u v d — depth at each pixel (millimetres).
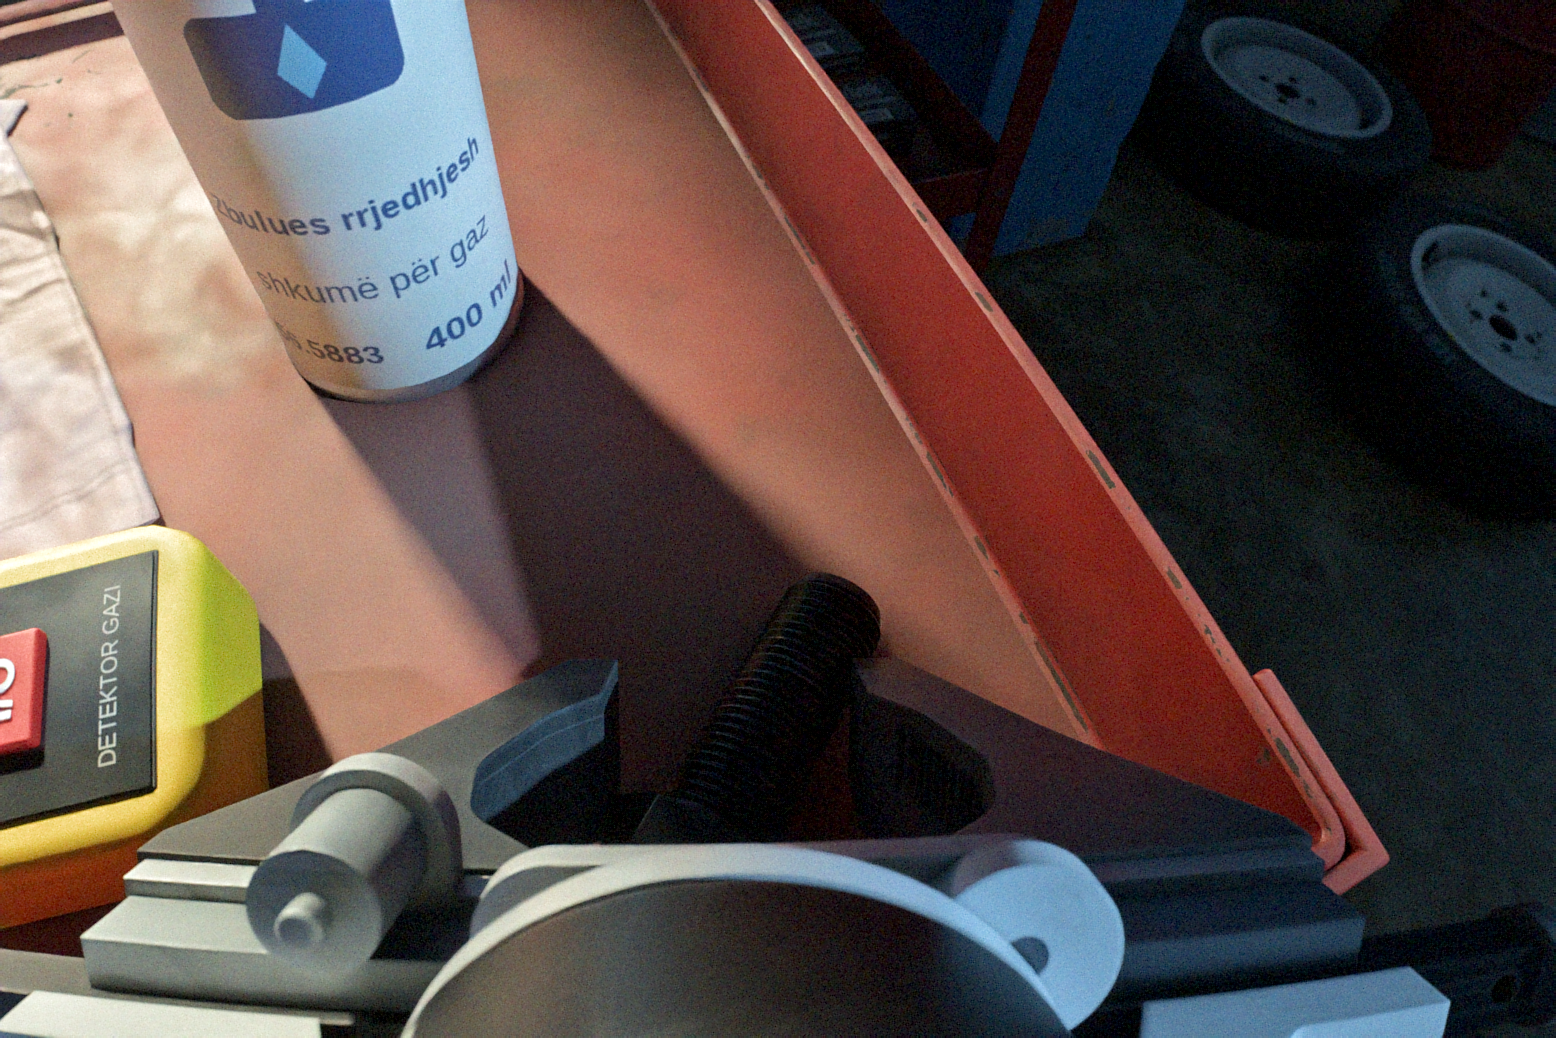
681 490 206
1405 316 1188
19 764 129
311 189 158
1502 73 1540
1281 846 90
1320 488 1223
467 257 194
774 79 238
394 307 189
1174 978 78
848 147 209
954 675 187
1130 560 154
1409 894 920
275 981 73
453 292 197
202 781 135
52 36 293
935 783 130
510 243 217
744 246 252
